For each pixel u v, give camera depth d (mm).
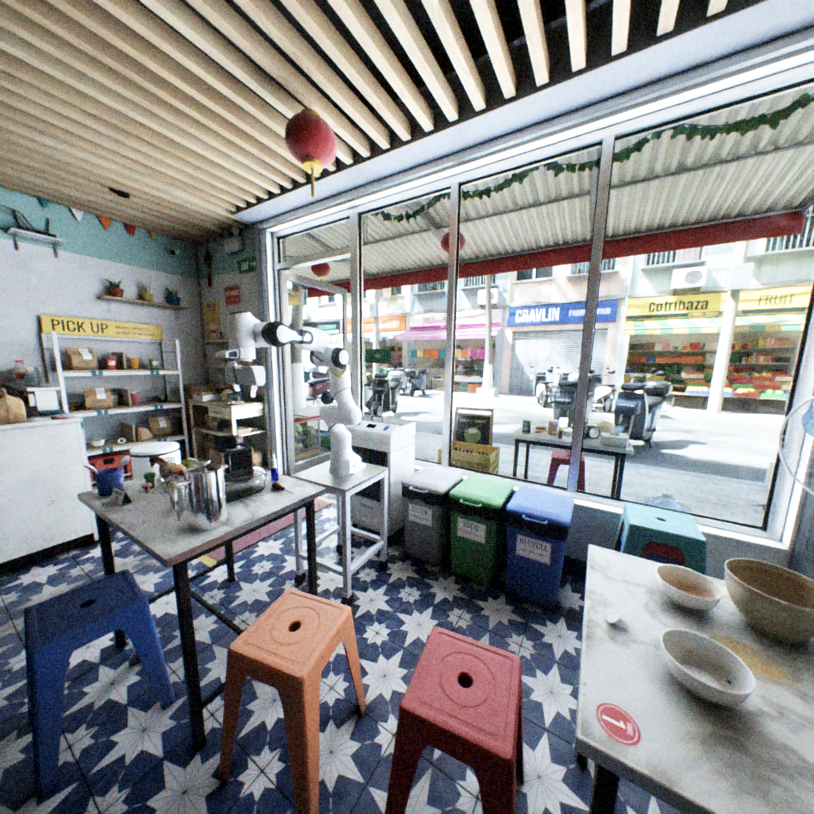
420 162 2030
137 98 1588
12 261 2561
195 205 2748
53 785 938
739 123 1533
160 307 3439
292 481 1440
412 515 2014
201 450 3592
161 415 3541
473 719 746
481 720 744
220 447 1469
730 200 2384
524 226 3007
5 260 2531
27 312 2653
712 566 1588
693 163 2117
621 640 636
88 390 2839
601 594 762
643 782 430
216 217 2914
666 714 502
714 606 684
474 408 3588
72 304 2872
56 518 2001
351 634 1075
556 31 1426
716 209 2521
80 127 1826
